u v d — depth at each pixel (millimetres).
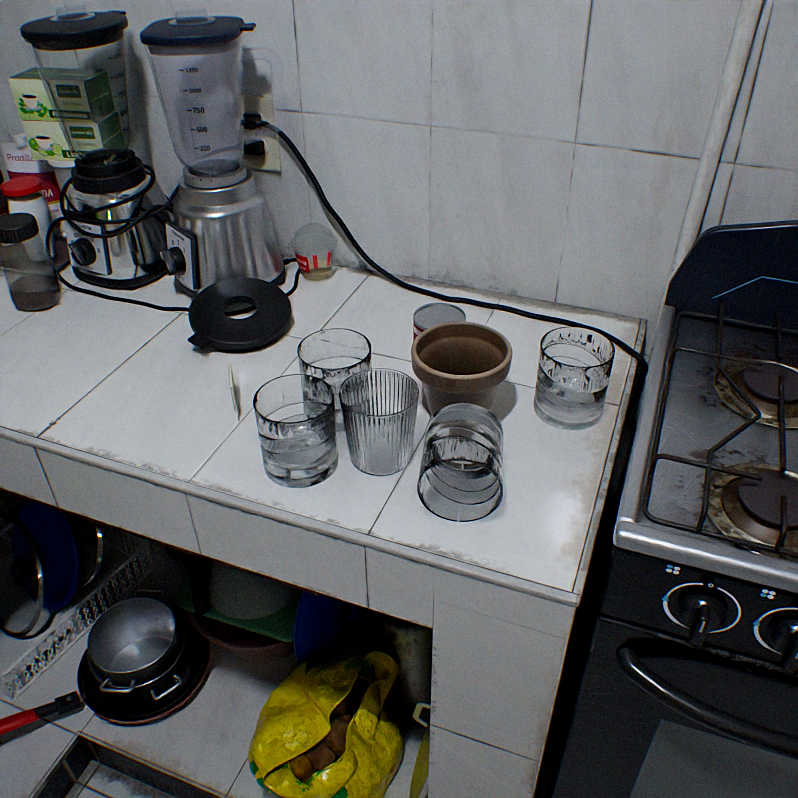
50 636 1616
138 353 1028
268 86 1093
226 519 824
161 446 873
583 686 832
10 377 986
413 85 1015
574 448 864
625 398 937
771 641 676
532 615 729
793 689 717
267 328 1025
